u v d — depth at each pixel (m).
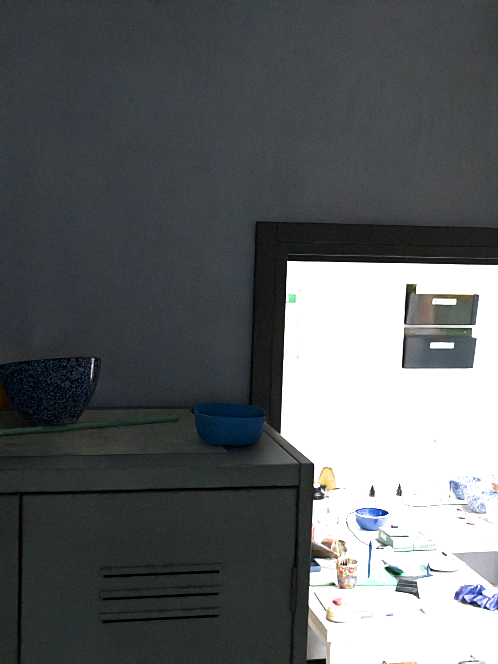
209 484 1.499
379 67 1.898
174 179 1.846
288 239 1.885
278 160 1.880
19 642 1.487
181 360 1.886
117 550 1.484
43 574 1.466
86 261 1.831
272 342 1.903
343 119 1.896
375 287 5.223
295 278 5.133
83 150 1.808
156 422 1.739
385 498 5.123
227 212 1.872
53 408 1.627
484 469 5.460
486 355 5.388
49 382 1.612
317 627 3.750
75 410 1.648
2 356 1.820
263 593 1.536
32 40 1.770
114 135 1.816
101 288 1.842
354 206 1.919
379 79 1.901
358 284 5.203
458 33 1.921
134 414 1.803
